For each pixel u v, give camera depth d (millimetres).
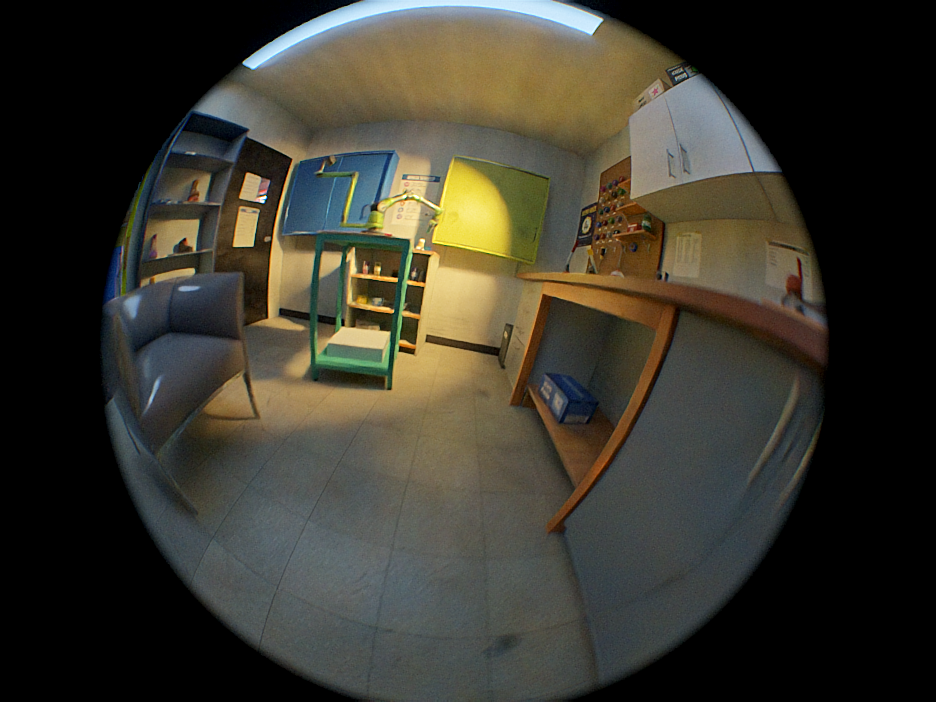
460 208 1853
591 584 321
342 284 1571
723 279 481
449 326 2427
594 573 341
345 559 416
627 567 259
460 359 2210
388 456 904
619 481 440
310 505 548
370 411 1171
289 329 1983
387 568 436
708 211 441
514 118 1397
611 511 419
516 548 577
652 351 429
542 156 1771
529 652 175
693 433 268
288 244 2055
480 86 978
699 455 234
